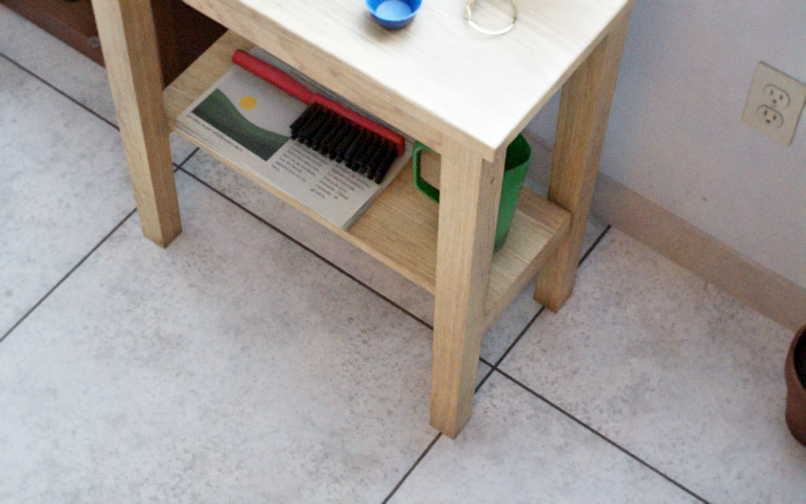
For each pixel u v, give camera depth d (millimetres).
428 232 2067
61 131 2457
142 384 2218
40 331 2261
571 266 2228
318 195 2080
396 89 1615
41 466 2146
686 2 1979
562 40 1656
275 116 2150
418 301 2304
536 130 2355
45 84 2508
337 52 1640
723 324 2296
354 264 2337
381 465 2159
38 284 2304
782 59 1945
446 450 2174
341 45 1645
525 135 2363
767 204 2149
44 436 2170
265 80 2166
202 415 2194
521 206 2093
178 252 2340
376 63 1633
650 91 2137
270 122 2144
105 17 1953
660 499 2142
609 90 1926
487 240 1827
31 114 2474
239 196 2398
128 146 2170
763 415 2216
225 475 2145
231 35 2243
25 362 2233
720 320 2300
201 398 2208
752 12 1922
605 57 1841
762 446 2190
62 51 2546
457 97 1611
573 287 2324
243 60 2167
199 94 2183
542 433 2192
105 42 1999
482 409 2210
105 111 2481
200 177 2416
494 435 2188
